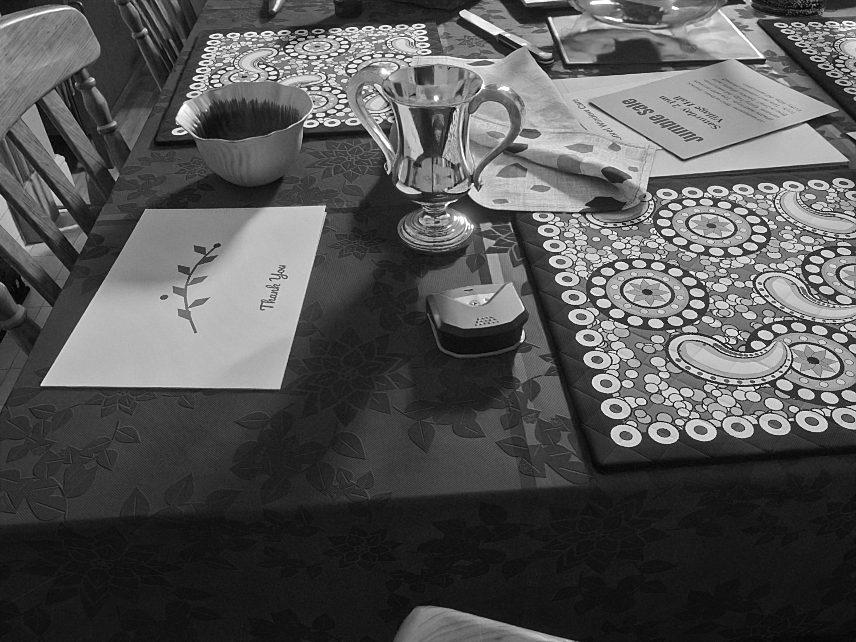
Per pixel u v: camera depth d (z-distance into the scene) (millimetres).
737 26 977
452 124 526
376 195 669
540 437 451
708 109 776
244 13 1055
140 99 2634
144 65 2538
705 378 481
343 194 672
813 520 457
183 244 612
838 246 589
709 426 449
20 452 450
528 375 491
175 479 432
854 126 754
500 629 277
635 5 909
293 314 542
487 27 970
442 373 494
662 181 670
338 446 448
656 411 460
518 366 498
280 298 556
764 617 536
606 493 424
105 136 925
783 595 517
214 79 867
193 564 446
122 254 603
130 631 477
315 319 539
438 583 478
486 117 755
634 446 438
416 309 546
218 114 699
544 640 270
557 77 862
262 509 416
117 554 437
